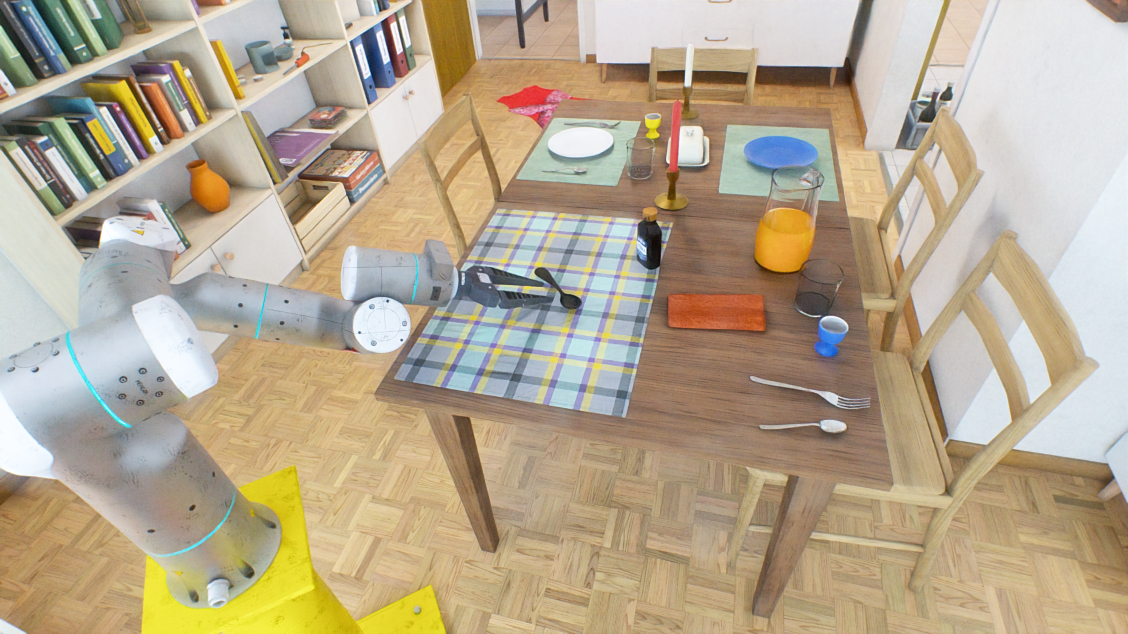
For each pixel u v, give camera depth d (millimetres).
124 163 1835
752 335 1146
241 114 2217
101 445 616
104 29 1749
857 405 991
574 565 1587
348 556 1655
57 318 1980
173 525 711
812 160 1596
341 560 1647
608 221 1482
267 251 2433
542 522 1687
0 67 1556
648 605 1495
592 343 1161
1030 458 1669
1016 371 1103
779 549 1209
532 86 4202
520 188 1642
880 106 2991
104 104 1792
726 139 1764
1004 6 1709
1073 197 1262
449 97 4172
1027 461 1680
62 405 573
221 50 2138
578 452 1856
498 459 1859
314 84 2966
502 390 1087
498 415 1046
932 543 1310
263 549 839
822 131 1755
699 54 2152
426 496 1779
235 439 2000
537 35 5093
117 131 1802
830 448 943
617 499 1724
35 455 575
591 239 1428
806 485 1037
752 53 2087
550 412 1041
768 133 1772
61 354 583
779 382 1045
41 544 1756
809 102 3659
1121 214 1186
